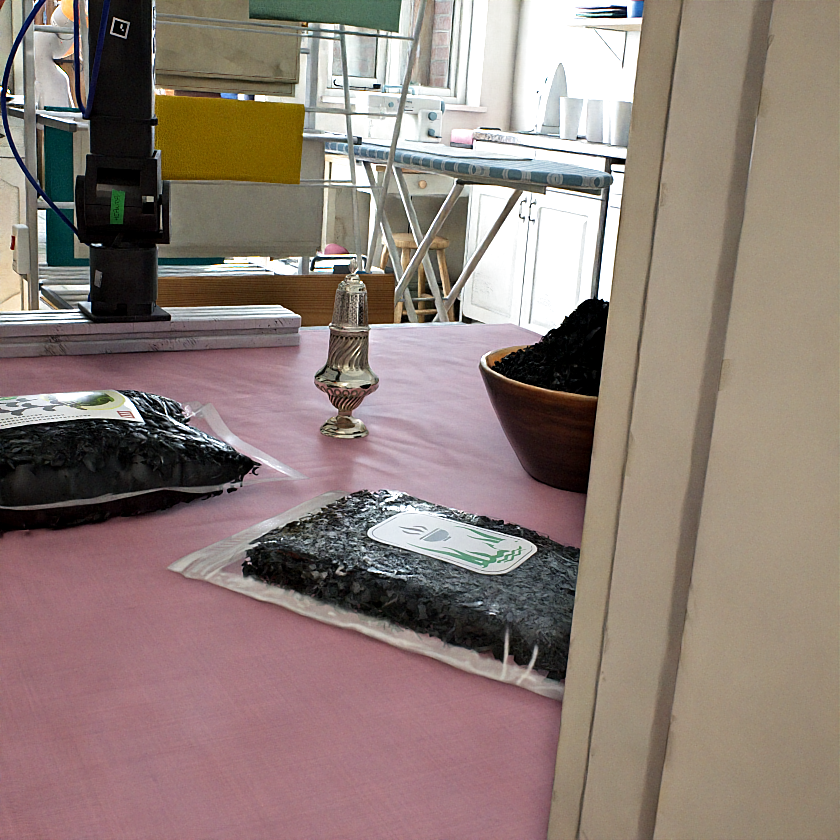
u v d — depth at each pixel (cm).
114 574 59.3
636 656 16.7
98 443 64.2
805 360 12.0
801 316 12.0
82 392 71.6
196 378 98.9
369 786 42.9
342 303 82.9
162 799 41.2
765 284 12.4
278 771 43.4
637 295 17.0
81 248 263.0
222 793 41.8
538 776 44.3
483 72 534.4
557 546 61.4
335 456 80.8
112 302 104.3
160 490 66.3
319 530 60.5
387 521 61.6
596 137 416.4
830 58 11.4
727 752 13.5
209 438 70.7
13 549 61.5
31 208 272.5
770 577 12.7
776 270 12.3
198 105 212.6
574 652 19.1
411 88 490.9
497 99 541.9
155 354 106.2
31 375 96.0
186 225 270.9
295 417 89.5
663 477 15.9
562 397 71.3
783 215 12.1
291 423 87.9
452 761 44.9
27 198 272.0
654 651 16.3
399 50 524.7
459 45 540.2
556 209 422.3
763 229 12.4
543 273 432.2
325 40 493.4
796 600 12.4
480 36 532.5
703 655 13.7
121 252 103.1
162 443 65.9
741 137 14.2
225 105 214.9
